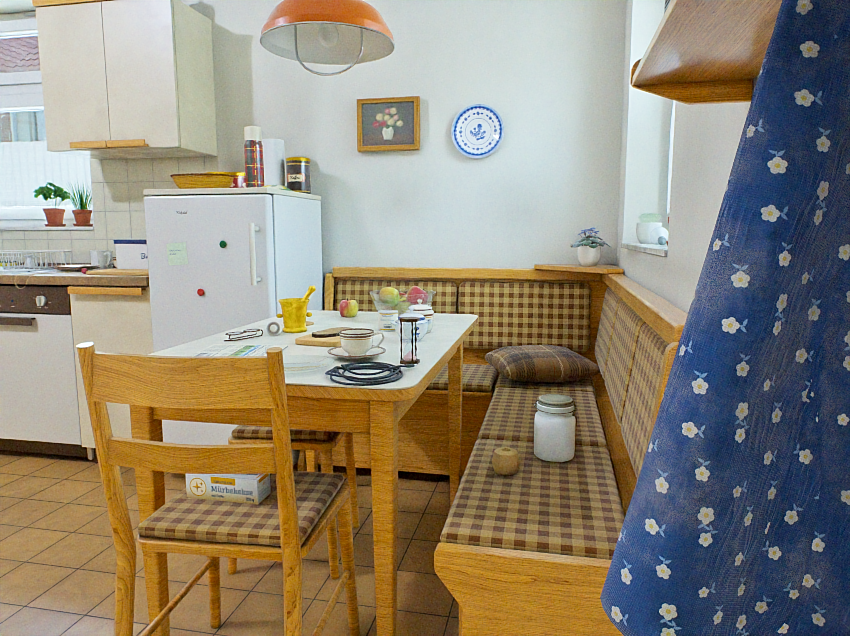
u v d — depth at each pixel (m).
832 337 0.497
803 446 0.513
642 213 2.442
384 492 1.315
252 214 2.383
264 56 2.939
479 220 2.828
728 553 0.501
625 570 0.529
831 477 0.512
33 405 2.773
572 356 2.415
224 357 1.059
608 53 2.621
